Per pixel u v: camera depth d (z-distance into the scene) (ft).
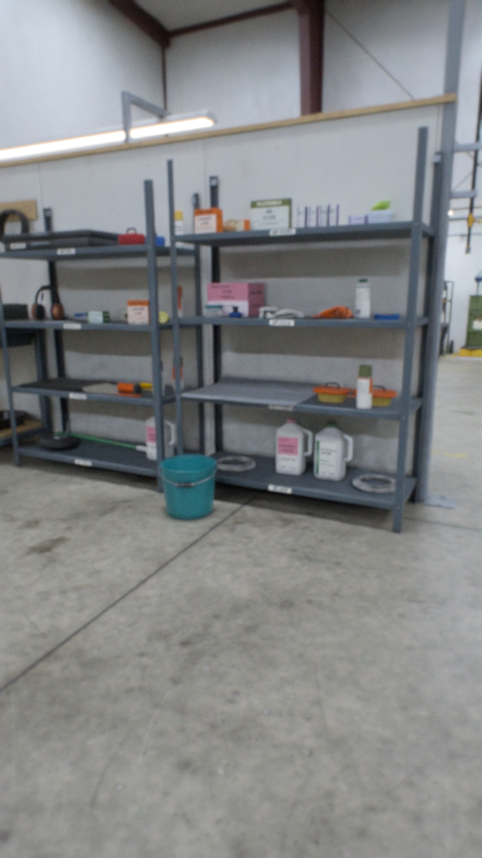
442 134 8.232
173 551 7.851
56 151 31.861
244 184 9.750
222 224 9.137
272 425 10.558
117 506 9.524
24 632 5.997
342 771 4.231
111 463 10.611
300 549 7.885
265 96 37.164
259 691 5.085
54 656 5.597
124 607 6.461
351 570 7.281
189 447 11.529
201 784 4.128
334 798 4.006
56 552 7.846
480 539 8.161
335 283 9.429
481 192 32.844
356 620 6.173
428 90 32.867
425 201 8.538
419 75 32.906
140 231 10.899
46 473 11.300
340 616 6.251
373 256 9.058
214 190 9.995
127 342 11.634
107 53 34.770
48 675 5.319
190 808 3.936
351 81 34.638
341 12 34.018
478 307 29.942
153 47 38.698
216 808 3.935
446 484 10.491
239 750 4.432
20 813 3.908
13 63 28.753
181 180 10.270
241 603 6.526
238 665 5.442
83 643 5.801
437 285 8.722
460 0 7.830
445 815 3.870
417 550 7.829
